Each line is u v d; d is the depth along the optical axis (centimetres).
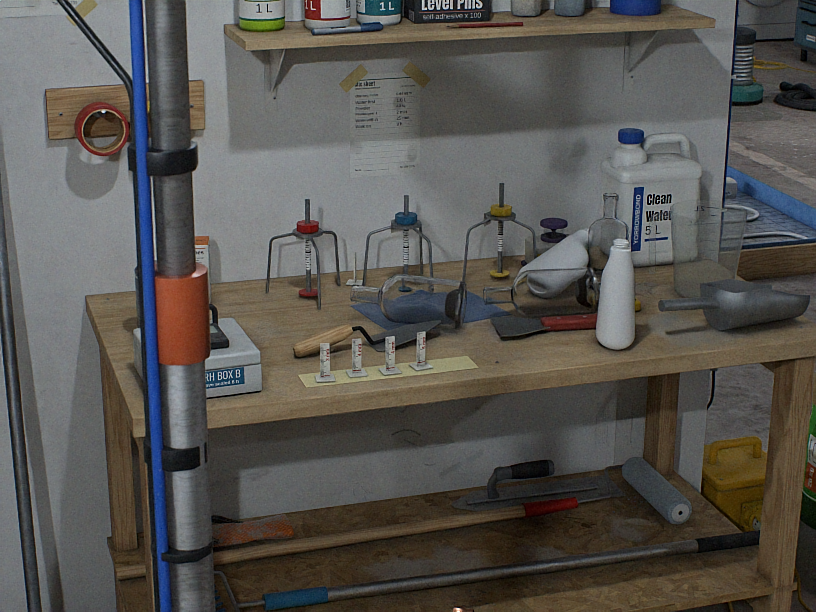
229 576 313.4
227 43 305.0
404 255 314.4
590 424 357.9
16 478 300.6
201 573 128.7
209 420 259.0
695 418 366.2
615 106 334.4
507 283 319.9
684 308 289.0
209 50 304.4
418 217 328.8
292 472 338.9
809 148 768.5
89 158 304.0
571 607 302.7
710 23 312.7
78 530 328.1
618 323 282.0
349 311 303.6
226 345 263.5
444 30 297.3
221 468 333.5
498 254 320.8
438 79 320.5
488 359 280.1
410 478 348.2
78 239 308.4
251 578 312.7
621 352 283.6
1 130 297.2
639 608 302.3
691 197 327.8
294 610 301.2
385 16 300.6
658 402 352.7
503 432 351.6
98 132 301.1
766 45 1038.7
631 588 309.6
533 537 329.7
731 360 286.5
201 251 303.5
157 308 120.6
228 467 333.9
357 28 293.7
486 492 349.3
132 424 255.4
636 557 317.4
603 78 331.5
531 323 294.3
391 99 318.6
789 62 982.2
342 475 342.8
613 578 313.4
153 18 114.0
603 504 344.2
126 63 300.3
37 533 325.5
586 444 359.3
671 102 338.1
